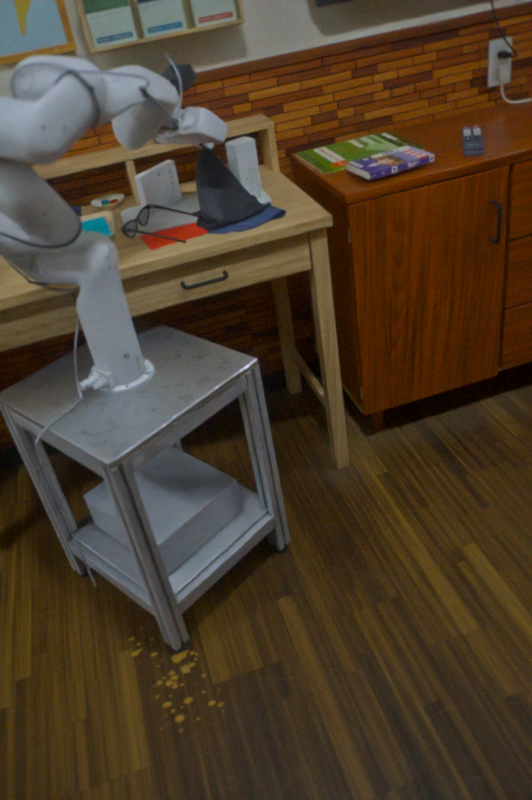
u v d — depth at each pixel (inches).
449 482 71.80
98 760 52.76
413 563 63.81
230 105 70.89
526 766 47.87
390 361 73.06
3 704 57.99
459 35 73.74
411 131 75.11
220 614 62.30
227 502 62.15
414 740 50.47
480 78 76.86
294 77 71.08
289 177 76.45
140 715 55.32
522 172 65.75
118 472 47.71
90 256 47.96
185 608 58.07
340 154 71.21
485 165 64.16
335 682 55.17
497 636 56.40
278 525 64.78
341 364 78.99
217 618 61.98
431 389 76.75
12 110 37.66
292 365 86.84
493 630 56.91
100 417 51.62
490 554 63.36
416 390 76.20
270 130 69.14
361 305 68.37
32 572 70.02
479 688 52.99
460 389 84.74
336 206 65.28
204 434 84.91
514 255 70.50
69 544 64.87
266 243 59.76
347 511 70.53
